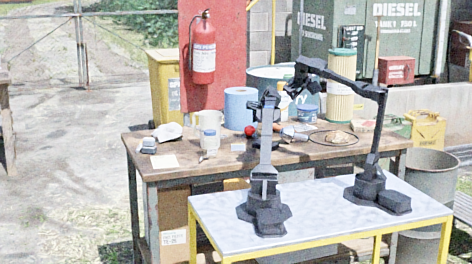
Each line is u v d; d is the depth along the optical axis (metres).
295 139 2.545
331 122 2.818
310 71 2.123
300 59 2.122
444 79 5.951
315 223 1.910
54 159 4.695
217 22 3.744
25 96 7.025
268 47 5.588
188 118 3.881
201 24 3.556
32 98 6.916
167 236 2.409
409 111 4.538
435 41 4.978
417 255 2.945
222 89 3.897
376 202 2.059
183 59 3.734
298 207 2.039
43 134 5.414
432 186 2.819
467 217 3.086
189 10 3.653
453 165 3.007
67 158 4.733
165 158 2.283
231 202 2.081
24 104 6.610
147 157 2.298
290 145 2.459
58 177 4.302
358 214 1.979
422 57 4.961
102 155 4.814
